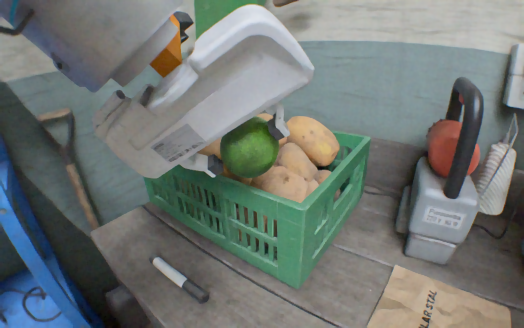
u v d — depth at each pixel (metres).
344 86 0.580
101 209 0.890
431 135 0.369
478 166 0.419
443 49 0.412
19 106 0.575
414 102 0.489
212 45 0.148
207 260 0.386
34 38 0.104
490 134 0.404
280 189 0.400
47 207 0.705
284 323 0.278
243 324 0.278
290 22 0.600
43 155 0.670
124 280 0.339
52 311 0.509
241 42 0.151
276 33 0.150
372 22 0.480
